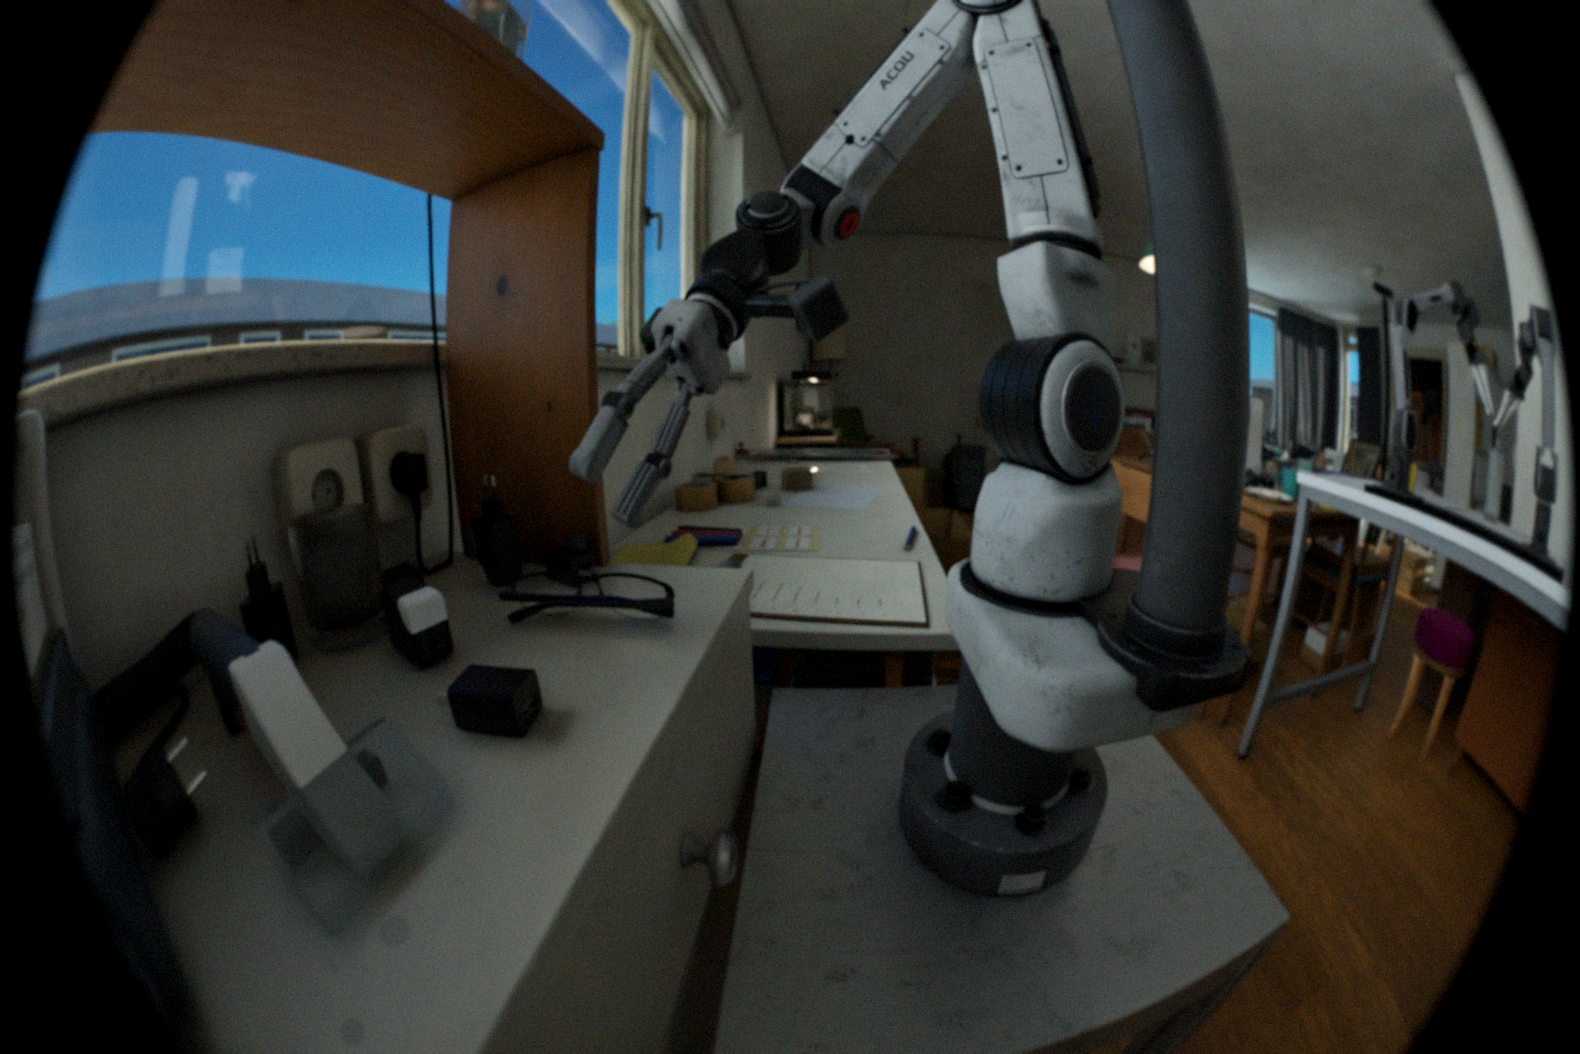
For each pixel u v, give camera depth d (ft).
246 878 0.222
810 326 0.832
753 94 6.850
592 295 1.335
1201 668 0.532
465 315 1.369
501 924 0.361
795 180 1.085
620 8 3.558
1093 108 6.419
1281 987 1.084
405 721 0.656
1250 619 3.725
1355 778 2.225
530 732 0.696
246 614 0.579
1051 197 0.769
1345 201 4.561
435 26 0.500
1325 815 2.138
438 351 1.418
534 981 0.321
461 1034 0.223
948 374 16.783
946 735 1.179
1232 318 0.468
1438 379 7.368
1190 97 0.407
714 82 5.228
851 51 6.130
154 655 0.326
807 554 2.699
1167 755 1.147
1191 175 0.449
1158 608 0.612
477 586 1.295
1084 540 0.797
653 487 0.938
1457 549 0.879
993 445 0.992
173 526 0.466
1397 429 1.601
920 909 0.862
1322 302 11.154
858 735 1.488
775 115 8.307
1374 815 1.656
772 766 1.359
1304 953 1.168
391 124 0.736
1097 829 0.969
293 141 0.550
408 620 0.788
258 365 0.688
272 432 0.822
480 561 1.312
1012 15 0.704
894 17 5.163
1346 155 3.286
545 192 1.254
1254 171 5.937
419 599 0.820
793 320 12.588
